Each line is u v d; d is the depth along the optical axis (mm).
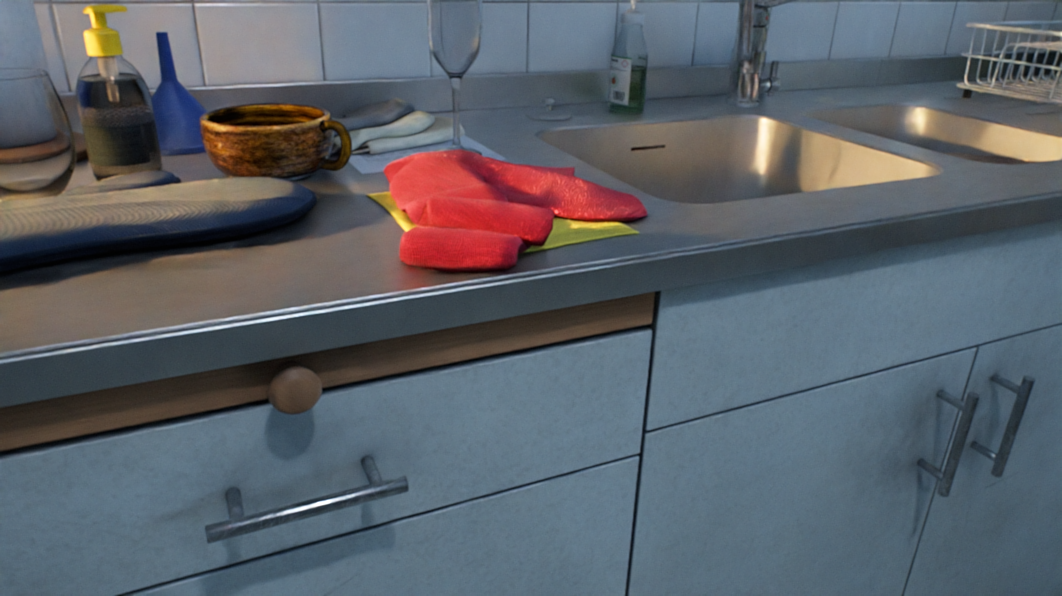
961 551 1048
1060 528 1155
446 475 616
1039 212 792
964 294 818
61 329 466
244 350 487
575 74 1172
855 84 1420
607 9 1158
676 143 1118
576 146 1051
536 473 656
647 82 1231
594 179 802
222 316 481
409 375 569
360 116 980
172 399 495
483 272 565
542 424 638
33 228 557
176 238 583
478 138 961
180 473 518
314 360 527
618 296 599
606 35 1174
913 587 1029
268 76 995
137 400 486
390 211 684
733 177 1180
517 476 649
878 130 1279
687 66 1254
